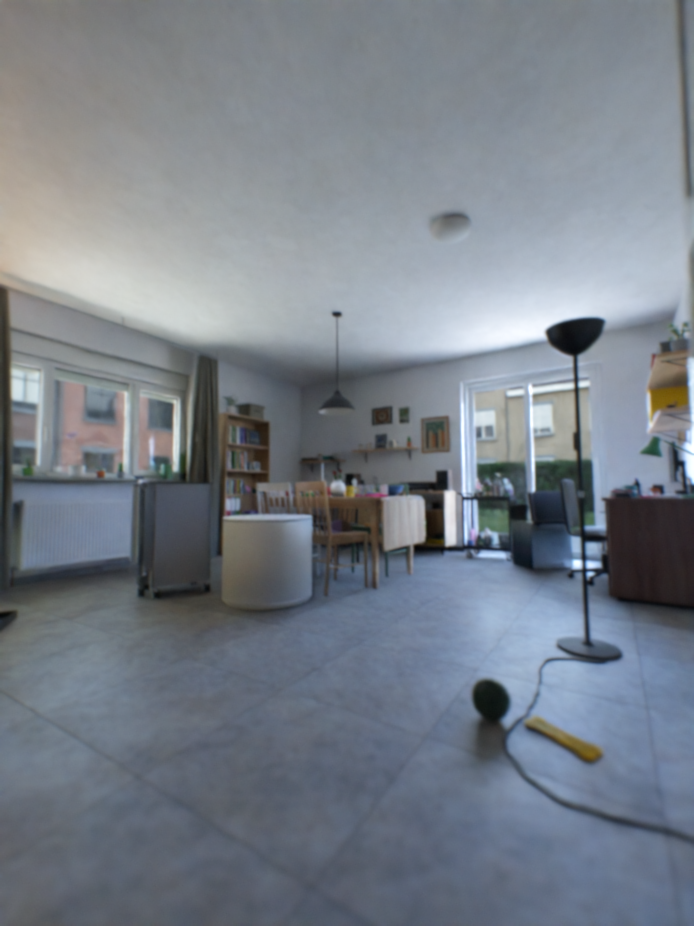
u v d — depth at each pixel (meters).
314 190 2.496
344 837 0.963
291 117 2.017
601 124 2.073
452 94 1.908
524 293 3.804
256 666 1.902
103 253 3.143
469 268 3.372
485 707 1.415
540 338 4.921
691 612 2.733
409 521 3.727
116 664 1.940
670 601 2.840
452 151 2.221
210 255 3.169
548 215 2.739
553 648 2.106
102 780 1.161
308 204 2.616
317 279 3.528
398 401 6.098
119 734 1.379
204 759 1.245
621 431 4.601
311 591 3.102
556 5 1.573
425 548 5.746
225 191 2.503
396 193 2.525
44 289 3.695
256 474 6.043
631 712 1.501
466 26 1.636
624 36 1.682
